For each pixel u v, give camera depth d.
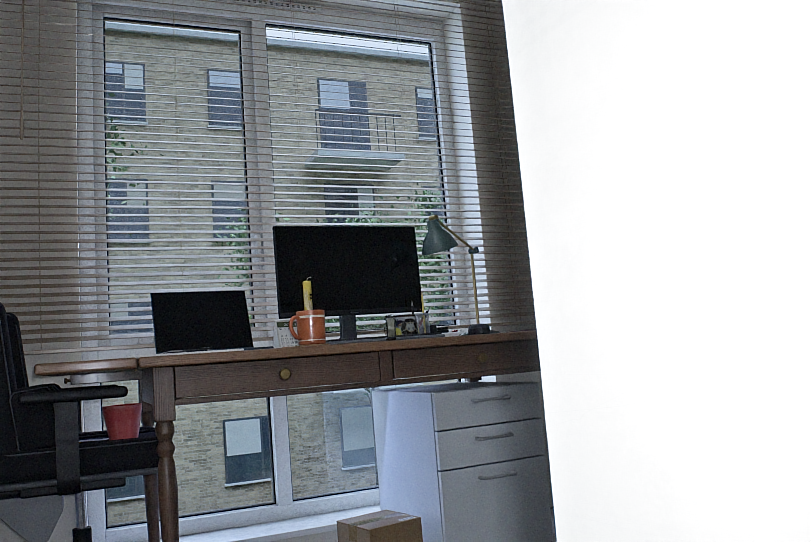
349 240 2.540
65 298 2.359
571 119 0.314
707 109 0.247
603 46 0.294
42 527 1.842
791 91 0.218
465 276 3.190
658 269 0.270
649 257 0.274
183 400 1.797
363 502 2.850
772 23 0.223
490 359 2.171
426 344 2.048
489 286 3.007
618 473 0.290
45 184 2.384
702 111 0.249
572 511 0.317
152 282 2.451
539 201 0.336
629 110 0.282
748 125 0.232
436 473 2.158
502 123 3.186
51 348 2.320
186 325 2.336
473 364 2.145
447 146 3.250
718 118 0.243
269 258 2.839
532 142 0.340
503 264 3.057
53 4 2.475
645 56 0.273
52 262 2.359
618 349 0.290
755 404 0.232
